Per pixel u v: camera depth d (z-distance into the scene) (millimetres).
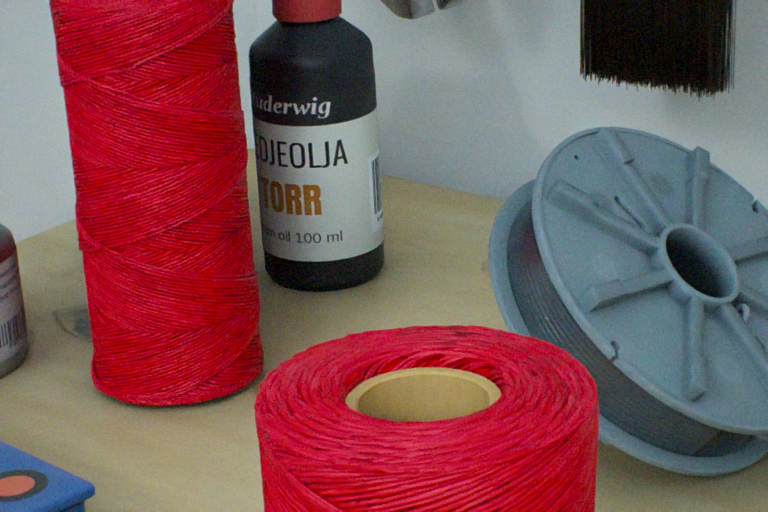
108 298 601
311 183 676
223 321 604
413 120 818
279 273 695
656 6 658
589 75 757
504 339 330
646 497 542
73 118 588
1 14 959
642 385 516
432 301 679
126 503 555
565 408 305
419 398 326
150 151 578
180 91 575
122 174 582
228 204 597
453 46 793
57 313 687
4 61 968
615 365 516
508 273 547
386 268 710
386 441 296
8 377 639
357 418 303
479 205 766
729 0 654
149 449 585
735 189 589
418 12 728
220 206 594
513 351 324
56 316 684
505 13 772
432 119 812
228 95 588
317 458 295
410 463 292
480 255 716
